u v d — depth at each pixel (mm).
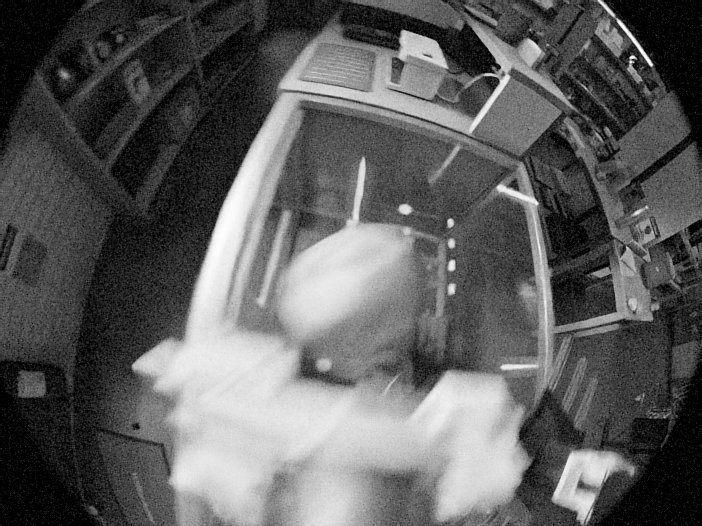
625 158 1028
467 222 1571
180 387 74
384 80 535
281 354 100
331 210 940
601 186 978
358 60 554
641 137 815
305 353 762
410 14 587
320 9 2366
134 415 825
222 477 62
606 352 1443
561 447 221
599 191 941
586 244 1051
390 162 673
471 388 111
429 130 503
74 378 764
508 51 370
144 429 812
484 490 57
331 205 934
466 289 1396
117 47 571
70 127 448
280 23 2307
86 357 844
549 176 1646
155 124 1133
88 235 946
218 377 81
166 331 1037
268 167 396
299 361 749
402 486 56
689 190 447
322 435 65
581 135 1195
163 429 846
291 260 861
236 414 78
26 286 475
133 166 1068
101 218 1041
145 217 1178
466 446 79
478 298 1389
